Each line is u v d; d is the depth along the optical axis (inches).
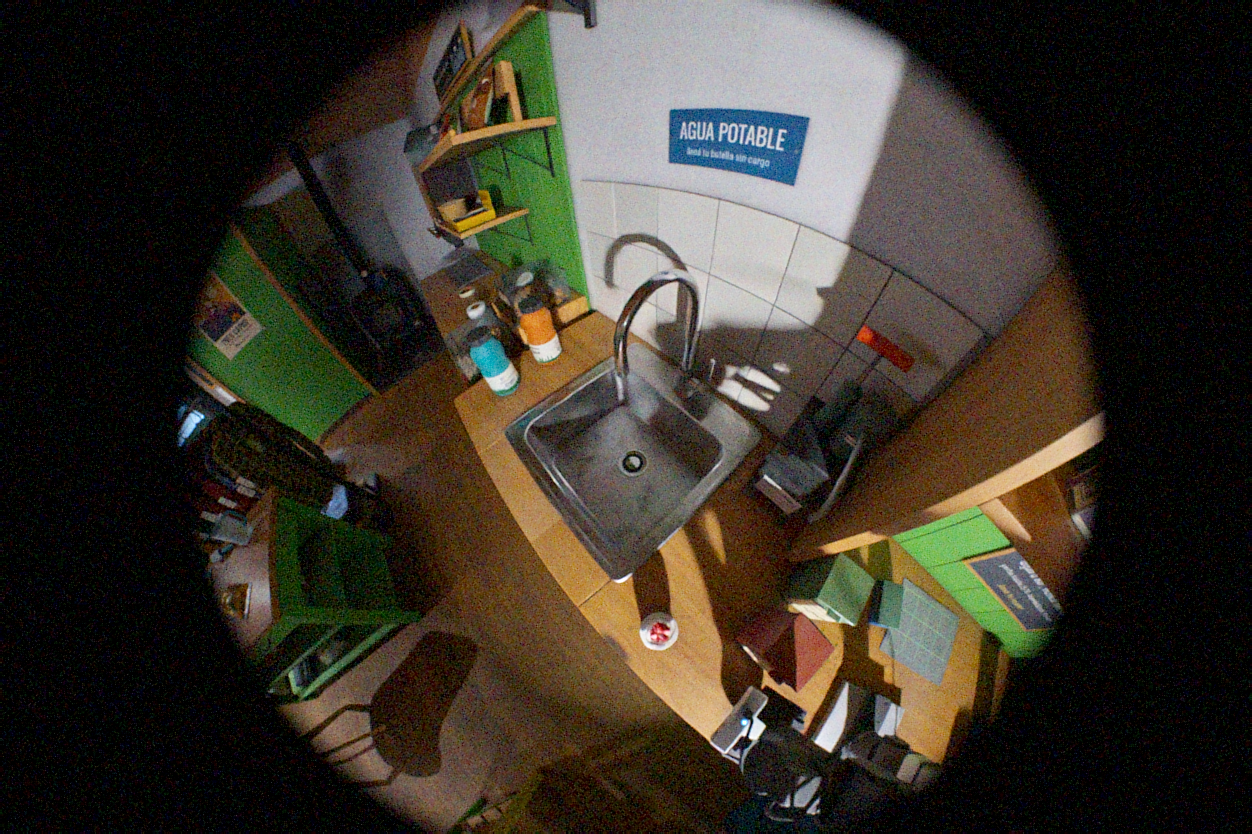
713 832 17.12
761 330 18.68
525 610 43.81
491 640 39.80
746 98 8.27
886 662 12.07
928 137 4.28
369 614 28.62
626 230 22.00
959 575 12.44
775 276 15.01
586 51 9.94
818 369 16.69
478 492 57.82
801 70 5.56
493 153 27.02
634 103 12.15
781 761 4.91
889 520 8.78
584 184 21.17
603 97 12.89
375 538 43.48
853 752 7.75
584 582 17.80
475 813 15.77
